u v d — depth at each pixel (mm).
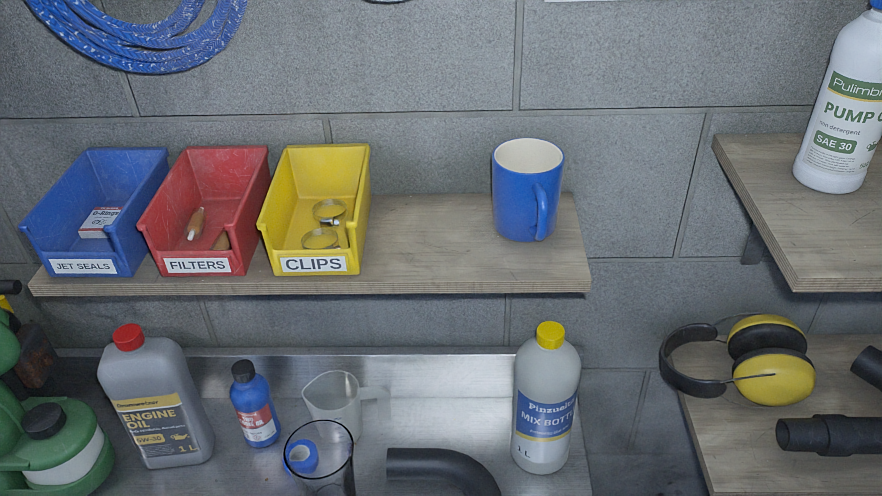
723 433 879
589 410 1136
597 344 1037
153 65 694
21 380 958
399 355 1030
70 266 741
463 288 740
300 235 800
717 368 965
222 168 839
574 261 754
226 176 845
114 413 1084
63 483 934
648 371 1072
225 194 861
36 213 735
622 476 1253
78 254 734
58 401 970
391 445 1022
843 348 987
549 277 734
